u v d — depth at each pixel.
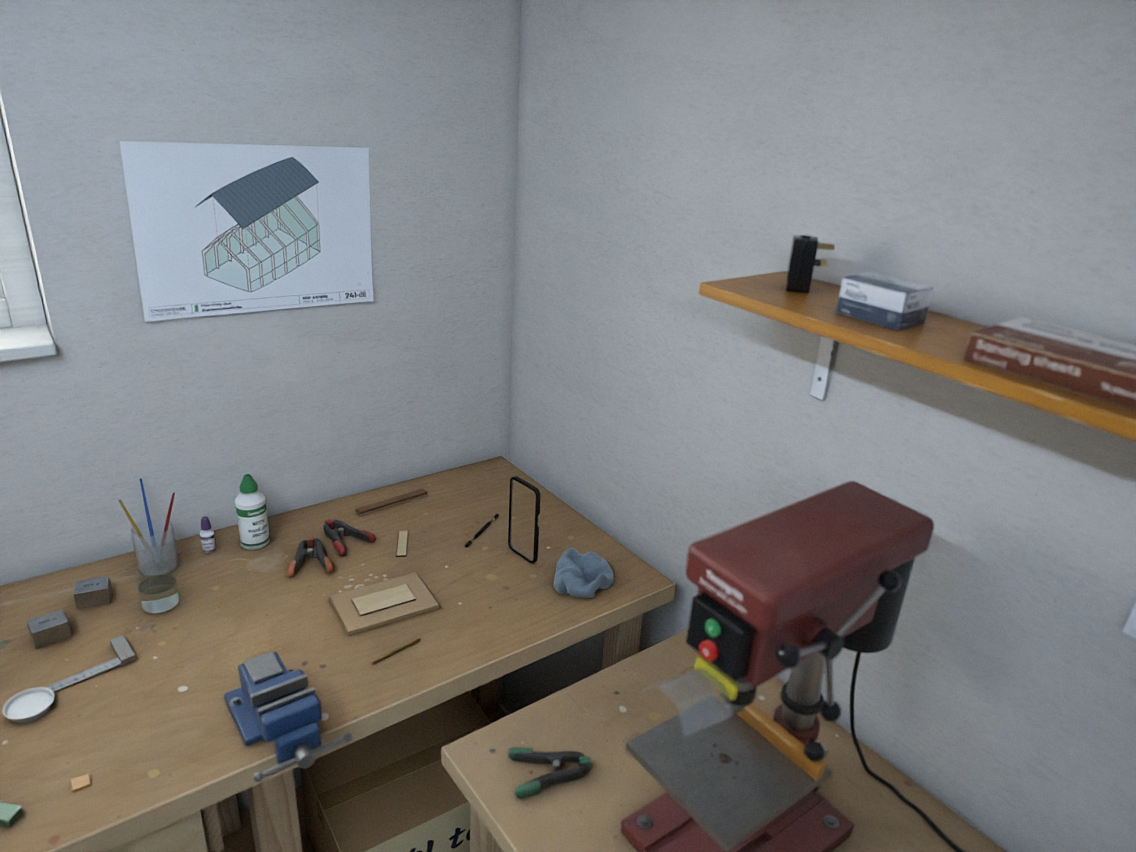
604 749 1.175
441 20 1.490
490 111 1.616
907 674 1.147
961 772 1.106
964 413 0.999
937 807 1.113
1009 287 0.925
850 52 1.027
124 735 1.086
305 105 1.401
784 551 0.843
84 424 1.373
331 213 1.496
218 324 1.447
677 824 1.038
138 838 1.000
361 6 1.397
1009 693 1.025
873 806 1.108
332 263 1.530
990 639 1.032
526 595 1.429
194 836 1.050
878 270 1.057
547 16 1.513
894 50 0.980
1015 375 0.786
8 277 1.315
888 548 0.875
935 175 0.969
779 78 1.122
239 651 1.252
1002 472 0.975
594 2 1.400
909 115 0.981
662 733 0.987
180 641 1.266
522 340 1.819
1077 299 0.869
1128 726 0.915
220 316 1.444
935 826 1.076
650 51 1.314
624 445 1.585
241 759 1.060
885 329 0.914
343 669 1.228
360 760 1.685
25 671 1.186
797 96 1.104
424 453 1.824
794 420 1.222
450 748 1.161
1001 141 0.900
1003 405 0.958
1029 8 0.851
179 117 1.293
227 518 1.593
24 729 1.086
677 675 1.331
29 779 1.013
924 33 0.946
